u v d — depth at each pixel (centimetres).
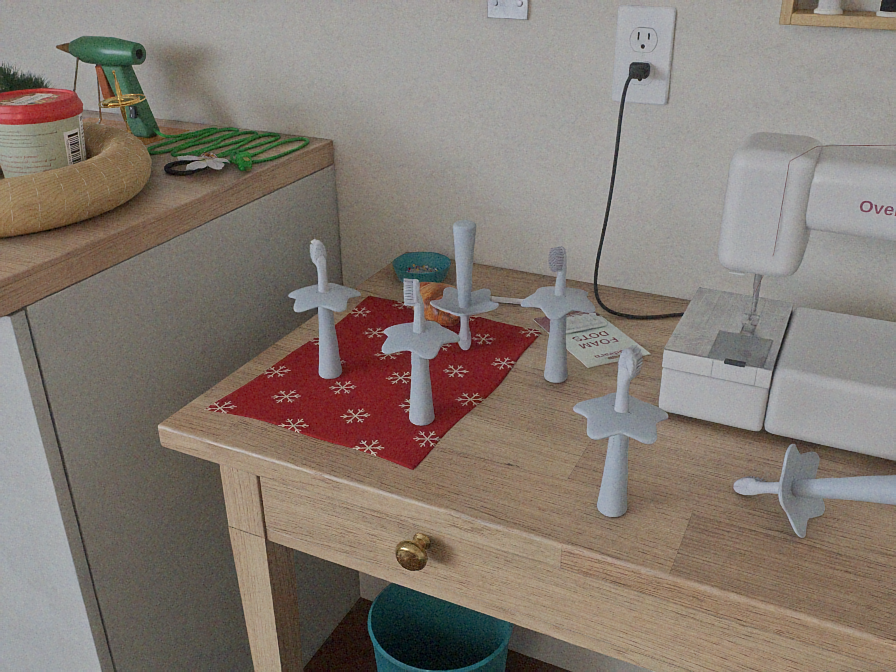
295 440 88.7
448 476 83.1
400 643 142.6
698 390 89.1
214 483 122.7
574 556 74.2
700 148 110.2
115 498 105.4
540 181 121.4
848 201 80.3
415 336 86.0
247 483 95.3
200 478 119.6
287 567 103.9
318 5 125.1
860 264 107.6
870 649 65.4
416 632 144.0
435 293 111.5
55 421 94.9
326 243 137.0
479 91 119.9
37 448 94.8
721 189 111.1
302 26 127.6
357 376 100.3
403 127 127.3
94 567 104.5
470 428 90.5
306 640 156.0
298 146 127.4
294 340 108.6
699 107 108.2
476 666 122.9
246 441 88.6
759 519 77.1
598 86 112.5
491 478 82.8
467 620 143.2
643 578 72.0
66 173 96.9
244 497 96.5
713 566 71.8
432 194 129.8
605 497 76.8
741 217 84.6
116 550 107.3
